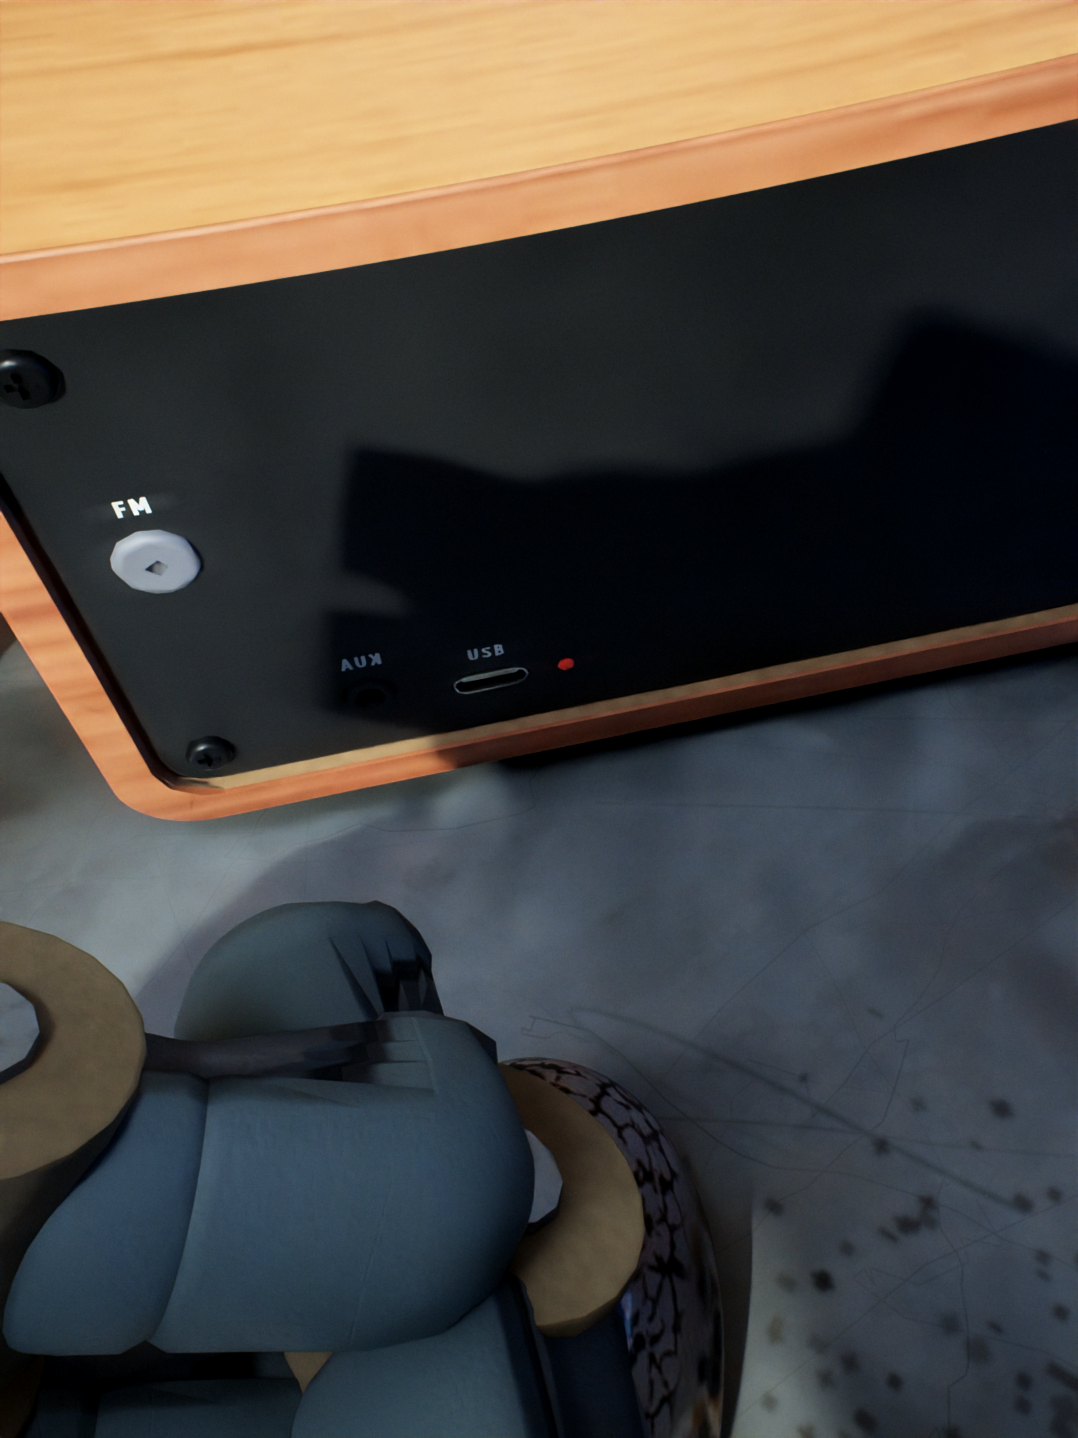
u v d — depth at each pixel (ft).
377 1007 0.245
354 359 0.396
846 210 0.391
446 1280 0.188
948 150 0.384
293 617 0.475
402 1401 0.191
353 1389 0.197
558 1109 0.238
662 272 0.394
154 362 0.384
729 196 0.379
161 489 0.420
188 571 0.444
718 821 0.562
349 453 0.422
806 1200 0.473
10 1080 0.170
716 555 0.494
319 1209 0.180
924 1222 0.468
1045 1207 0.468
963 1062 0.498
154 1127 0.175
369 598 0.475
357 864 0.562
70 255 0.349
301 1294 0.181
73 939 0.551
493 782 0.581
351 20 0.400
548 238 0.378
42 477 0.408
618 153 0.357
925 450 0.473
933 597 0.540
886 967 0.520
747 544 0.493
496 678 0.530
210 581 0.454
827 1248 0.464
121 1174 0.171
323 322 0.384
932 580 0.531
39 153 0.371
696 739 0.587
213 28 0.402
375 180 0.357
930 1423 0.435
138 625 0.464
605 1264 0.215
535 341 0.403
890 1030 0.506
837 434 0.458
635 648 0.527
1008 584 0.543
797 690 0.560
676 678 0.548
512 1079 0.240
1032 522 0.516
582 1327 0.207
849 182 0.384
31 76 0.392
